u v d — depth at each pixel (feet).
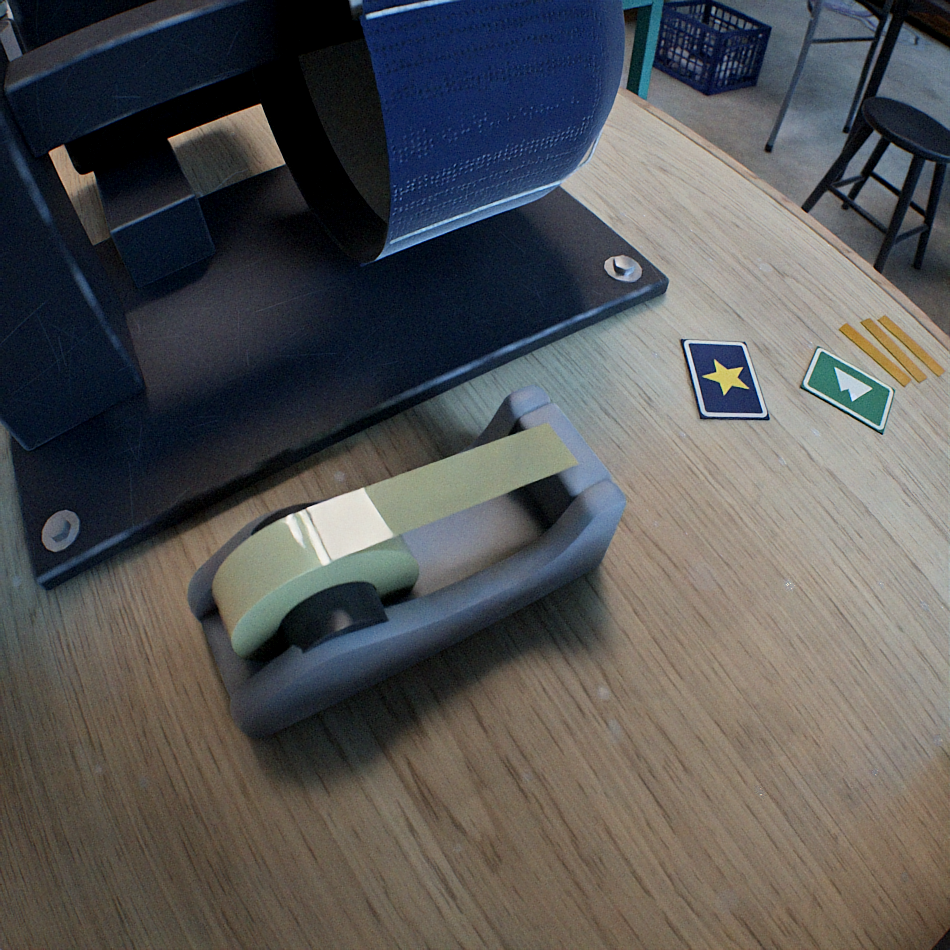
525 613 0.805
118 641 0.770
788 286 1.134
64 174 1.381
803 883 0.616
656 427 0.955
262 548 0.595
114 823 0.646
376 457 0.924
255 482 0.889
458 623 0.712
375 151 1.125
